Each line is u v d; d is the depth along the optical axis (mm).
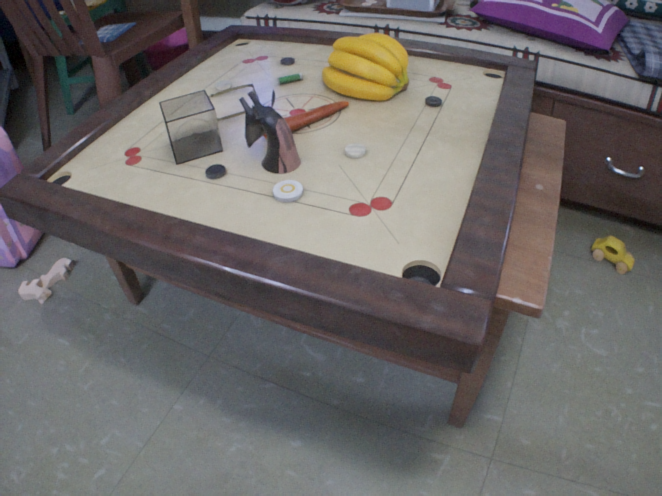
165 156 754
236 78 958
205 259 549
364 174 682
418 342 481
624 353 942
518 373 942
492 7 1110
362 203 635
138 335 1072
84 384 974
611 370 916
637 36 1090
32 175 722
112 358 1026
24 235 1233
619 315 1020
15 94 2289
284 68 979
